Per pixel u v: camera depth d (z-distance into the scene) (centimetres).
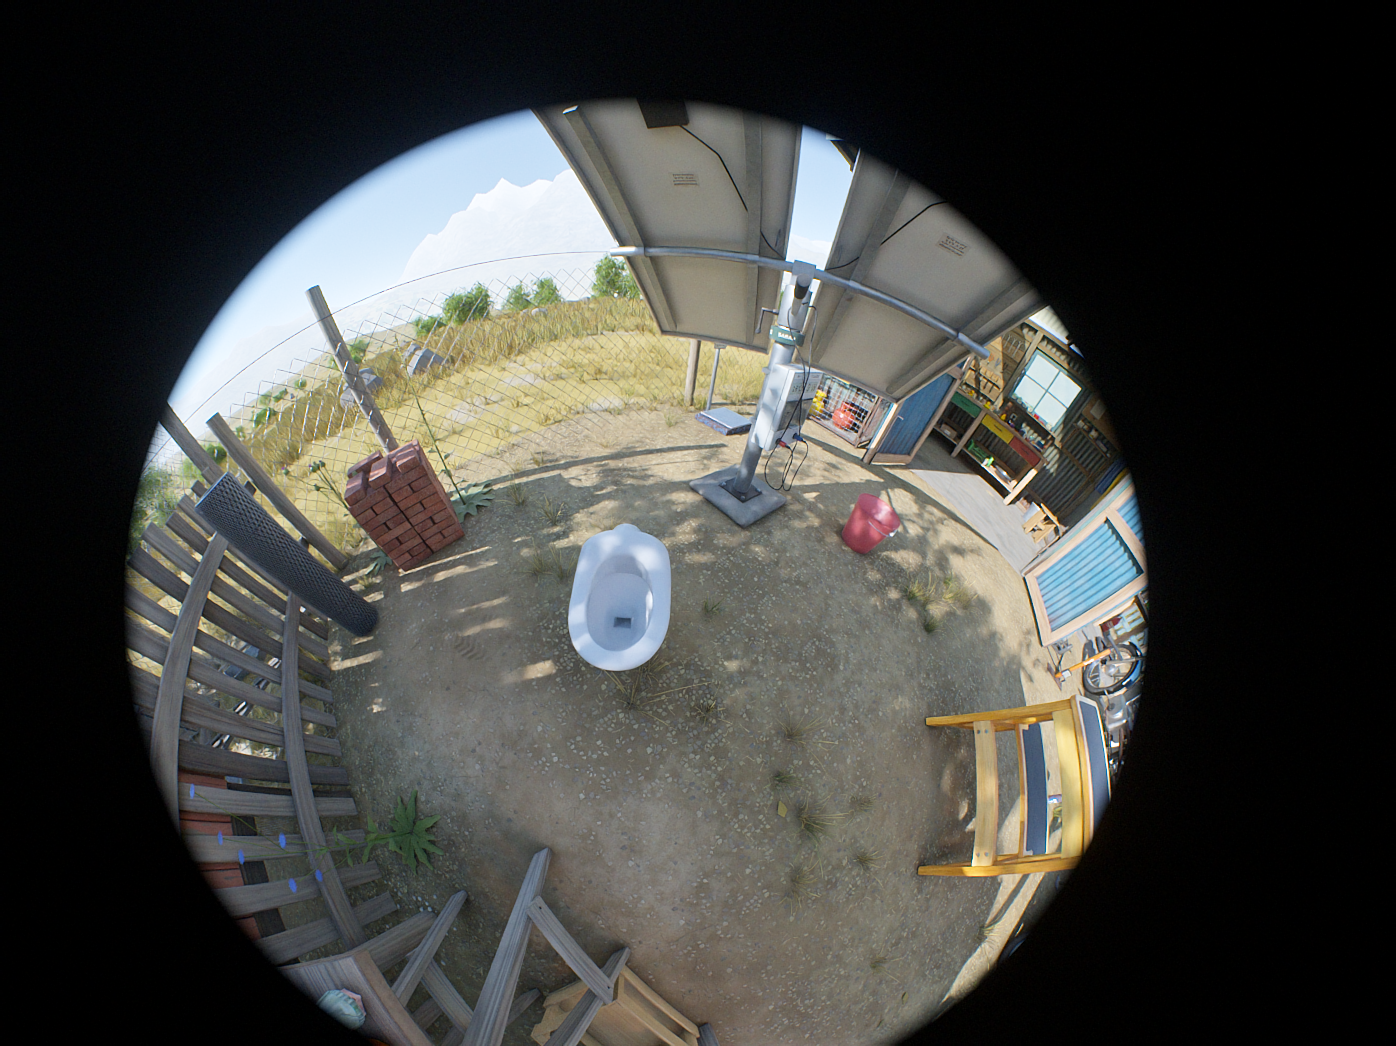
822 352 94.1
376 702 89.2
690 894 62.7
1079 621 65.2
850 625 109.7
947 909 41.9
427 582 119.1
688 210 43.2
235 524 38.9
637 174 31.0
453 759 81.8
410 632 105.7
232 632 43.9
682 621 110.4
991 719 55.7
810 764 82.3
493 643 104.5
